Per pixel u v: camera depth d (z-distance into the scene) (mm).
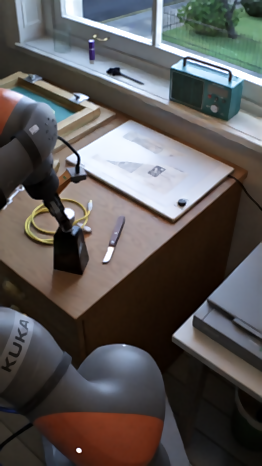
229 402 1880
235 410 1671
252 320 1191
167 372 1986
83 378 769
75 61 1907
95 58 1925
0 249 1321
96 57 1932
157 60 1795
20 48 2042
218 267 1829
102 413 741
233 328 1194
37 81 1903
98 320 1274
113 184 1494
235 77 1538
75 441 732
